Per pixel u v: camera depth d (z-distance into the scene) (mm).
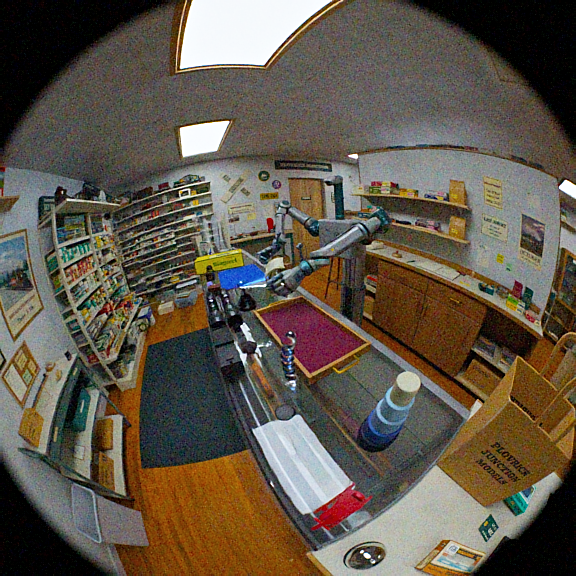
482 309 891
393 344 1898
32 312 399
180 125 1155
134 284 2903
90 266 1316
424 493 171
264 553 315
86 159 654
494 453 92
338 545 116
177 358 1956
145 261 3093
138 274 2874
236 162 3100
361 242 1045
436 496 147
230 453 1035
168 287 3540
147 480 655
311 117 1546
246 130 1816
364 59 331
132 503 387
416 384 225
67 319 886
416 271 1410
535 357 815
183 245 3153
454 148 783
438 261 1507
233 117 1351
